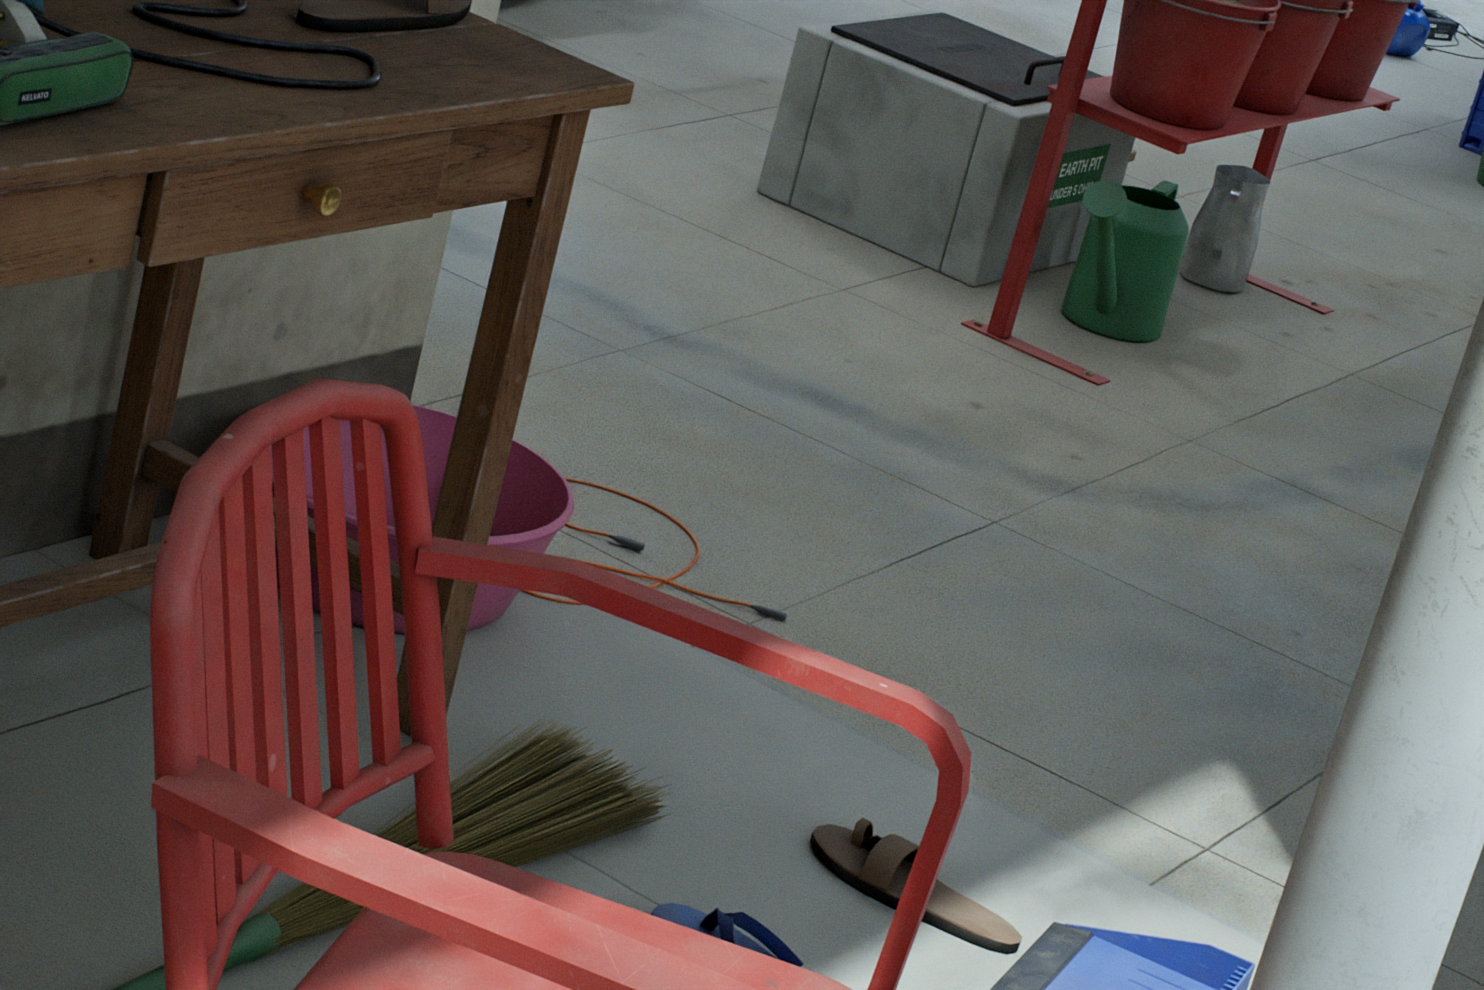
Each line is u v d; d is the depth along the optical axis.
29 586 3.517
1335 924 1.820
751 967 2.587
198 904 2.185
